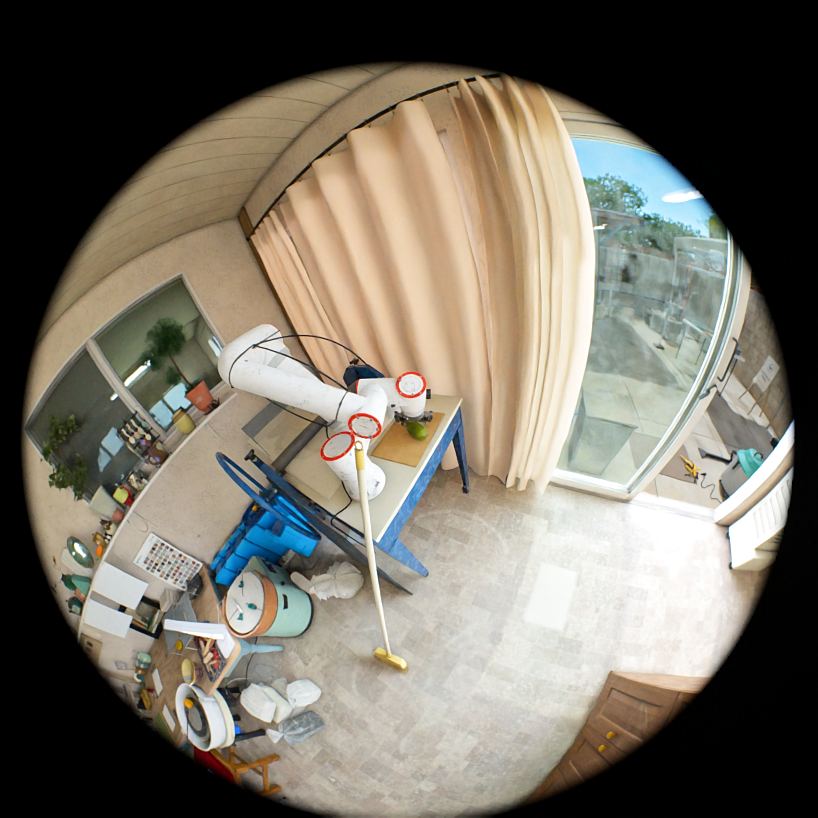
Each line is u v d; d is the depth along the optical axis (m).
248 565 1.128
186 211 0.358
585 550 0.977
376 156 0.345
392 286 0.866
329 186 0.472
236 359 0.378
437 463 0.904
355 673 0.814
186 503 1.038
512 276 0.557
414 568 0.958
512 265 0.522
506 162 0.277
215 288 0.900
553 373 0.727
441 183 0.381
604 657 0.498
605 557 0.889
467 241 0.542
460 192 0.452
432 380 1.103
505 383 0.962
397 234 0.599
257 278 1.123
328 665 0.861
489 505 1.429
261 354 0.457
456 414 0.984
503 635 0.822
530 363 0.738
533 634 0.769
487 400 1.071
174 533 0.943
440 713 0.569
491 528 1.307
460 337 0.861
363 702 0.667
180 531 0.987
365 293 0.866
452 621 0.961
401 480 0.705
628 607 0.621
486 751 0.322
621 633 0.542
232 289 1.005
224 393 1.202
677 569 0.567
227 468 0.591
